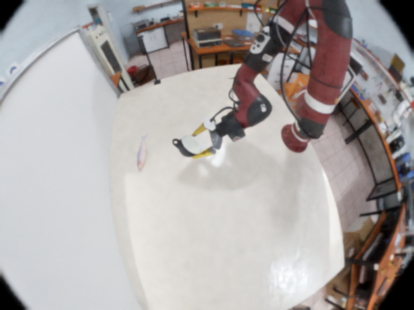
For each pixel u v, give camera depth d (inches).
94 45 30.32
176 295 15.79
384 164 31.15
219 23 45.01
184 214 23.03
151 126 31.77
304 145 25.72
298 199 21.97
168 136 30.11
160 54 111.23
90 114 23.28
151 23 88.58
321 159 54.81
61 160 13.52
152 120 32.56
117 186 25.95
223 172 25.81
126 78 63.47
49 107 11.06
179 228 21.98
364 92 37.23
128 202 24.39
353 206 39.96
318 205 20.62
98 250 14.62
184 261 19.22
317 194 21.65
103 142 27.45
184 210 23.34
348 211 39.83
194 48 44.64
